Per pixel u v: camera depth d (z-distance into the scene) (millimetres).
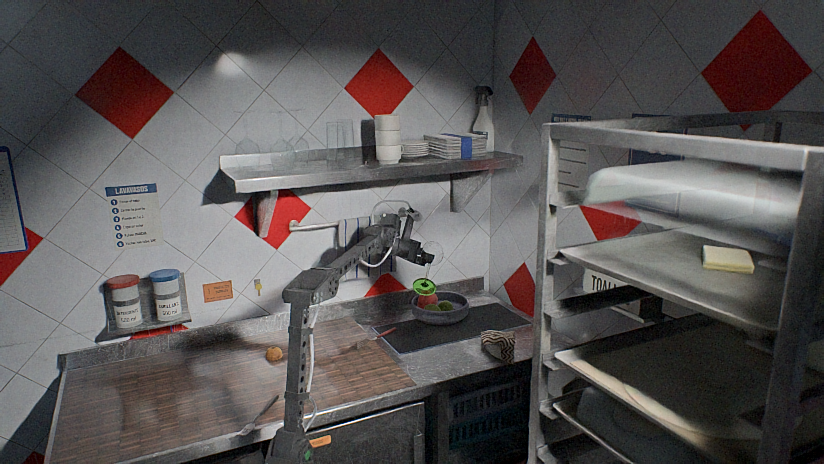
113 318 1941
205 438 1522
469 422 2026
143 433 1548
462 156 2083
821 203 627
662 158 1652
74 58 1732
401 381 1790
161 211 1934
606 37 1789
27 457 1930
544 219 1060
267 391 1747
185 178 1942
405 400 1747
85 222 1844
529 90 2161
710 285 917
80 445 1502
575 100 1947
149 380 1824
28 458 1932
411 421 1825
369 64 2125
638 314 1628
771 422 710
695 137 764
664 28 1596
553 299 2191
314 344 2052
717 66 1468
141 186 1887
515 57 2211
